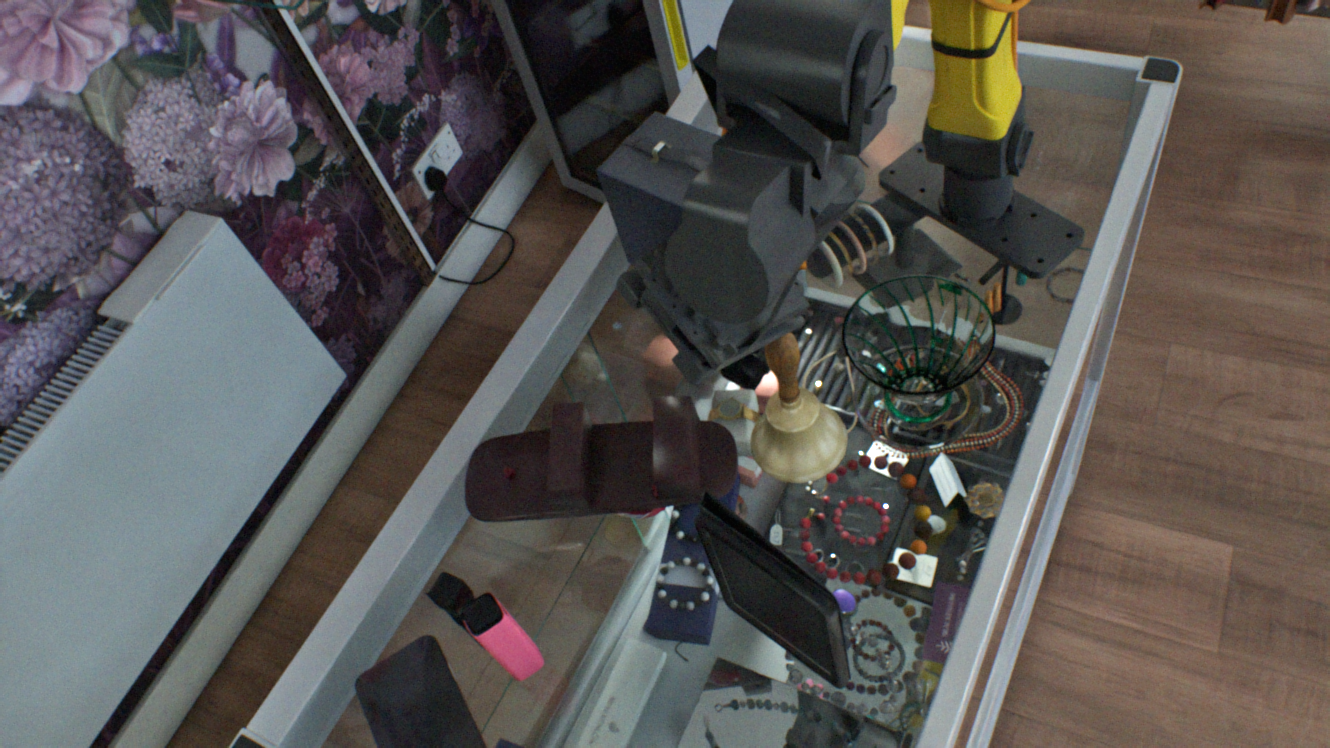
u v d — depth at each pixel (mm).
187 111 1551
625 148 923
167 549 1590
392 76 1945
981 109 798
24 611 1389
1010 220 944
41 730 1455
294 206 1792
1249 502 1671
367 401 2070
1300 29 2284
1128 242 1213
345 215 1913
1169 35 2353
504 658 742
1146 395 1821
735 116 517
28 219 1364
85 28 1376
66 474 1401
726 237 465
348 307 1978
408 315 2135
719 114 519
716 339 570
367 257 1995
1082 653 1581
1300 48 2250
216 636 1831
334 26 1783
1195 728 1489
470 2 2109
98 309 1488
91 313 1479
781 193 477
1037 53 1085
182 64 1525
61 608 1441
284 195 1765
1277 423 1743
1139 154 974
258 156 1694
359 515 1993
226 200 1655
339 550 1954
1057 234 924
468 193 2251
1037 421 827
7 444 1382
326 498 2021
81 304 1462
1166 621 1585
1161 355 1863
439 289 2207
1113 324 1338
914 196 985
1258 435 1736
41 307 1408
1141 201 1155
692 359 577
